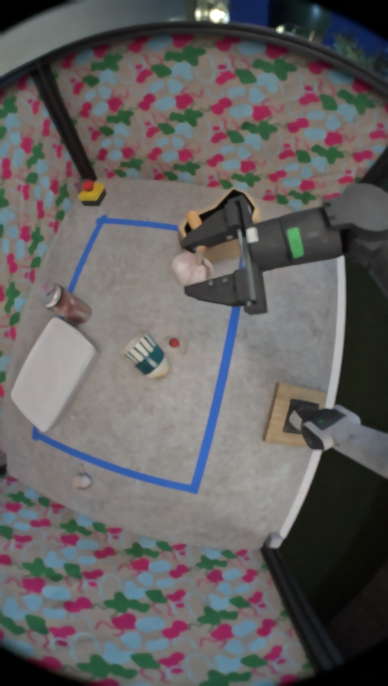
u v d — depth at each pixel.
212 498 0.468
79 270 0.564
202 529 0.451
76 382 0.456
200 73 0.215
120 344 0.531
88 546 0.335
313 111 0.239
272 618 0.154
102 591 0.206
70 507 0.457
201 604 0.217
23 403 0.447
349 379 1.315
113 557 0.325
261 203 0.599
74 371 0.461
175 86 0.260
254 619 0.161
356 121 0.205
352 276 1.440
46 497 0.456
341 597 0.830
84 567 0.259
